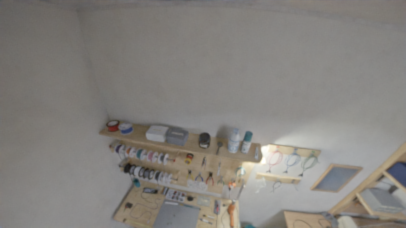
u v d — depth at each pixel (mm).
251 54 643
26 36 476
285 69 650
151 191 1325
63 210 705
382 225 1086
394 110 638
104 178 1038
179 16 608
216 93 779
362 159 838
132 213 1136
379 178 847
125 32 682
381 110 653
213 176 1139
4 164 458
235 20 582
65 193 719
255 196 1251
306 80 657
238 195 1174
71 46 671
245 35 606
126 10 625
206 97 803
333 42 551
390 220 1107
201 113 866
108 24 672
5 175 463
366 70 576
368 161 838
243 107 795
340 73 608
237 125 867
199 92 794
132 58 752
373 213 817
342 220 1071
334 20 509
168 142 846
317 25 532
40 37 523
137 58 748
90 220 906
